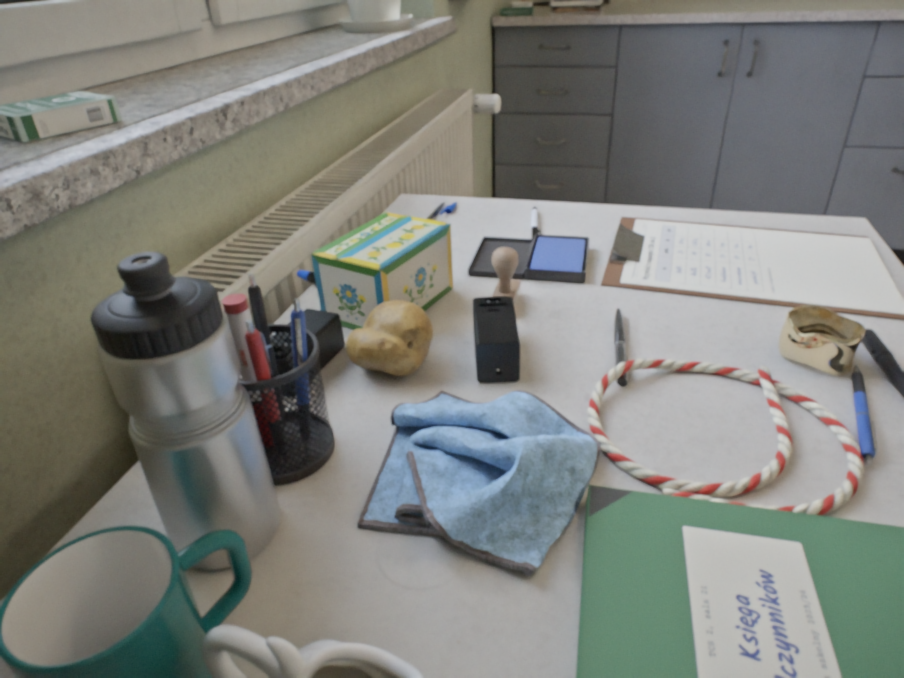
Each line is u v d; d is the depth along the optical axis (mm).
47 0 817
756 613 358
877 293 694
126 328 323
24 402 592
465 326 675
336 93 1149
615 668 334
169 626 296
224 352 358
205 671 332
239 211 894
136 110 741
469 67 2053
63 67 844
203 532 393
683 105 2255
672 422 527
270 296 763
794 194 2311
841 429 497
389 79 1391
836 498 436
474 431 485
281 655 272
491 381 584
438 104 1483
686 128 2292
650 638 348
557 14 2243
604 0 2622
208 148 813
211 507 385
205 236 826
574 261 771
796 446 496
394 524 438
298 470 481
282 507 462
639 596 370
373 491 465
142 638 281
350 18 1474
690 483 454
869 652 336
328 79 1007
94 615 346
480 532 418
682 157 2347
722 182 2356
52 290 608
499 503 410
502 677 348
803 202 2317
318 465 491
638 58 2216
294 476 480
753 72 2146
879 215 2273
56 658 326
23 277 577
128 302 339
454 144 1505
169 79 932
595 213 945
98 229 655
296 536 438
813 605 361
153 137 649
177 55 1051
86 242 641
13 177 520
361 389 584
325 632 375
